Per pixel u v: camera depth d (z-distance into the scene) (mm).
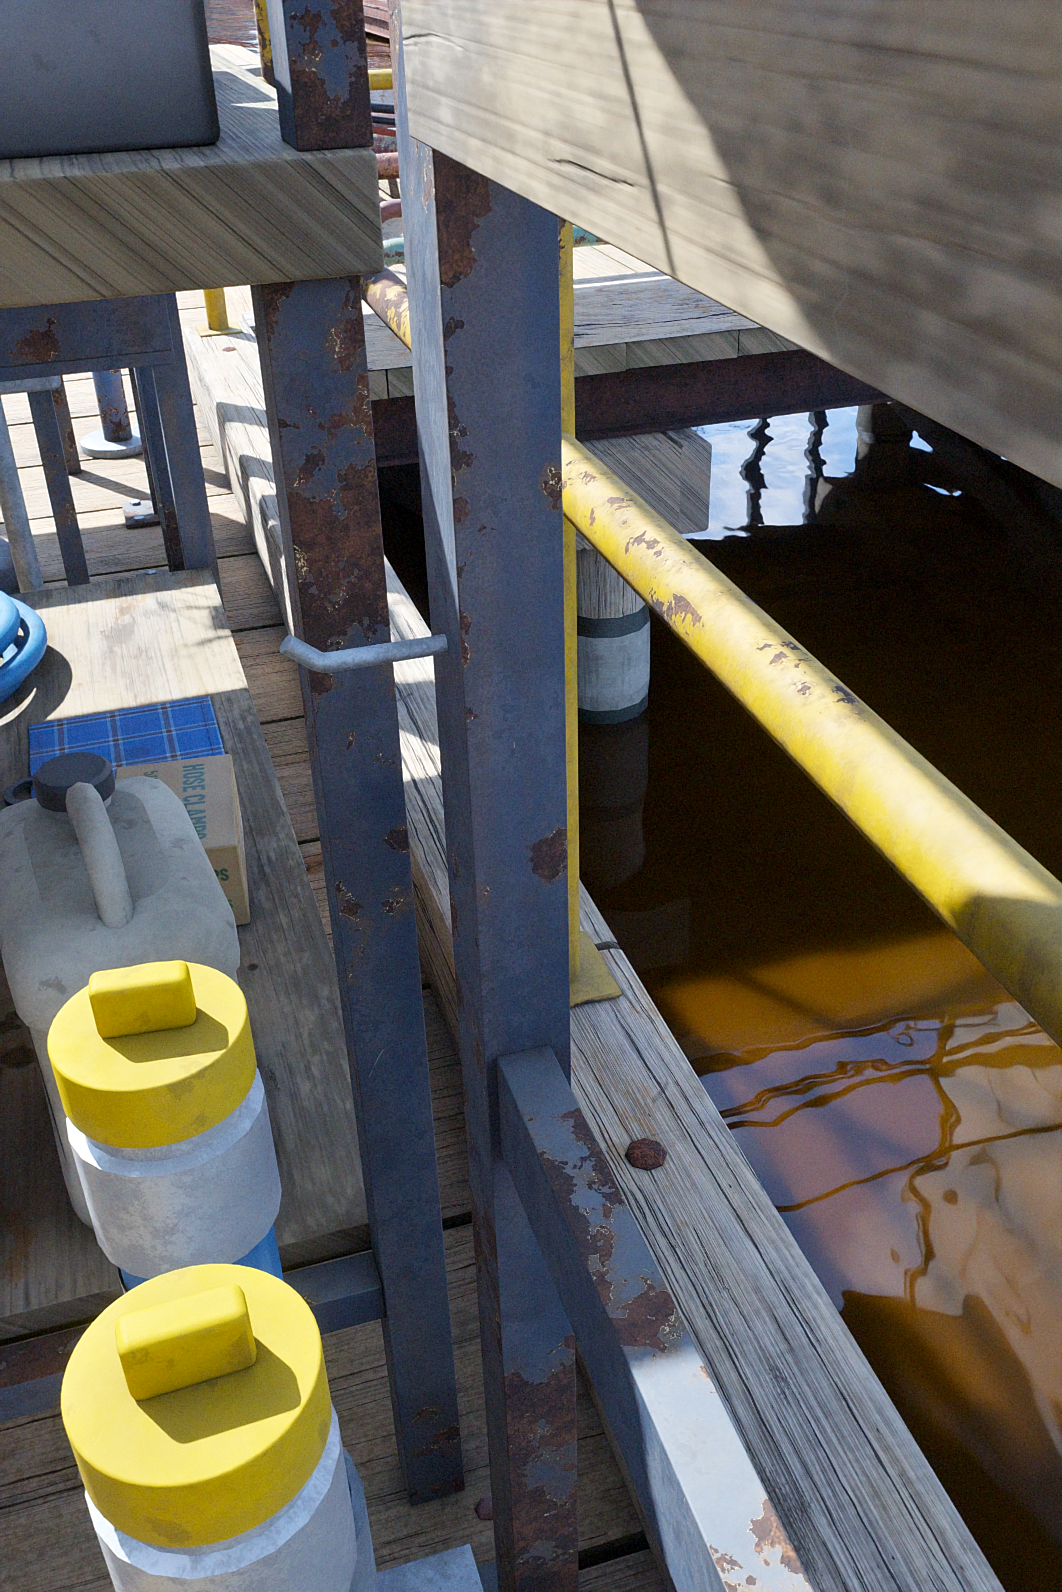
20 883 834
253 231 542
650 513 843
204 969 465
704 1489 453
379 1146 820
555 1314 731
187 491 1764
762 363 4007
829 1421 892
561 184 304
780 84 207
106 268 533
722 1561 434
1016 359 166
